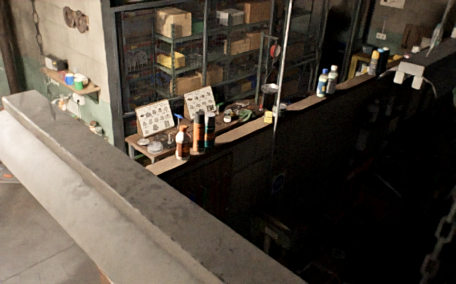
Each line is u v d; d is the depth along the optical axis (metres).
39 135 0.952
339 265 3.079
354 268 3.977
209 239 0.647
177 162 2.179
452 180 4.698
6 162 0.979
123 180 0.776
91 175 0.800
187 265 0.635
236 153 2.490
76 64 4.459
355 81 3.357
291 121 2.802
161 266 0.652
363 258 3.857
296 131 2.903
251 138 2.540
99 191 0.797
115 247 0.705
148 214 0.694
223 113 5.149
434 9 6.717
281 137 2.791
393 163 4.029
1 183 5.125
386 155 4.171
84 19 3.912
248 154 2.587
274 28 5.705
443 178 3.991
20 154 0.951
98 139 0.907
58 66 4.435
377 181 3.663
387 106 3.722
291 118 2.783
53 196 0.841
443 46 1.693
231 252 0.625
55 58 4.463
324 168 3.497
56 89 5.102
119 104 4.285
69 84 4.226
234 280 0.578
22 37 5.308
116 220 0.740
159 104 4.622
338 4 7.891
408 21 7.069
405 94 4.205
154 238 0.688
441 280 4.047
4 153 0.994
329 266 3.066
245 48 5.468
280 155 2.877
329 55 7.745
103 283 3.092
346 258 3.145
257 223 2.724
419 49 4.042
